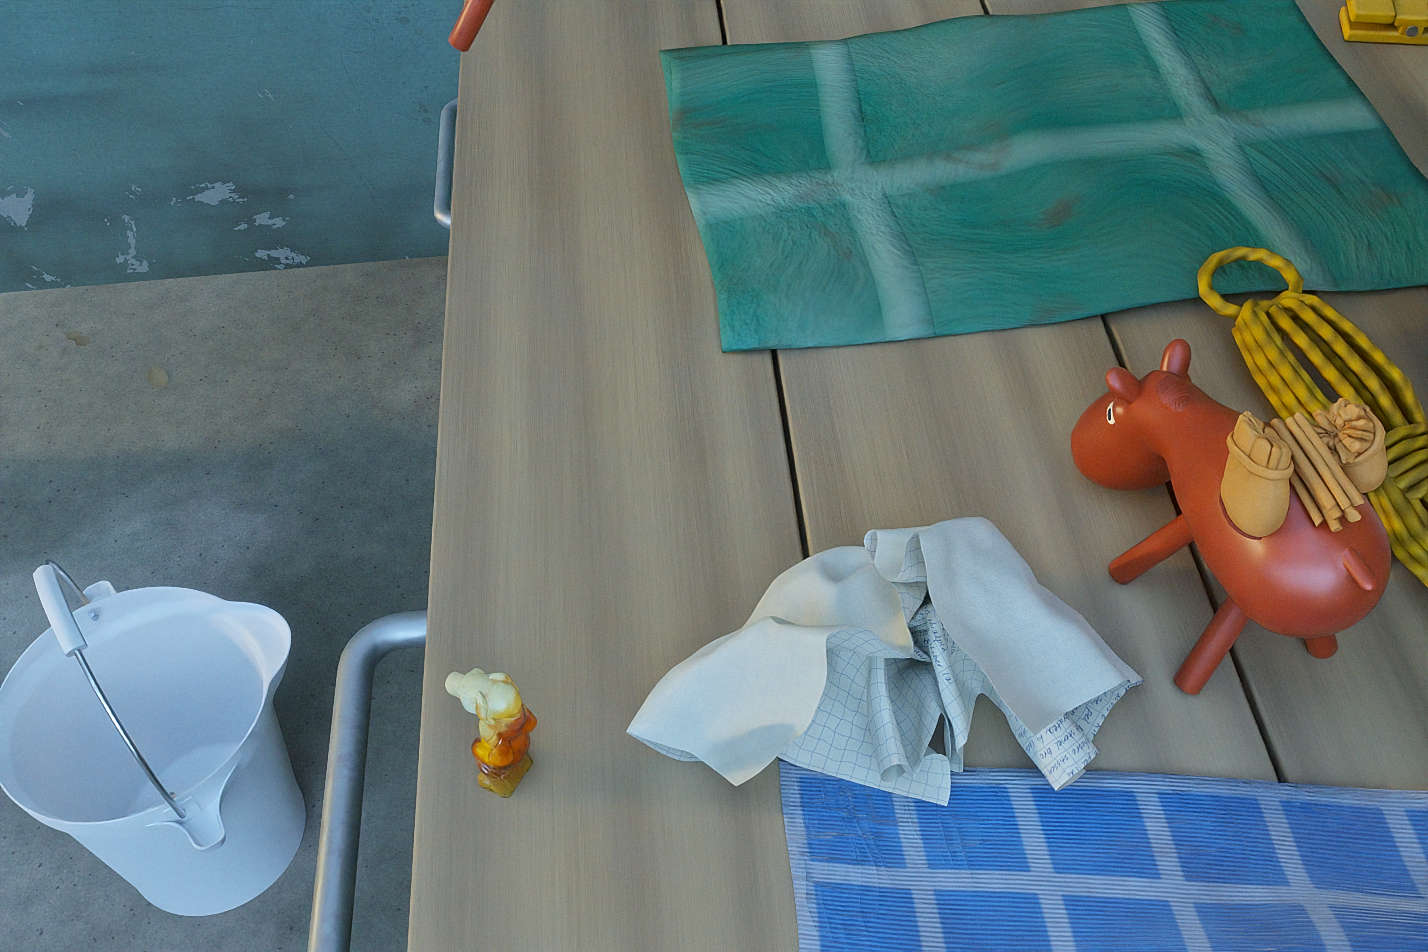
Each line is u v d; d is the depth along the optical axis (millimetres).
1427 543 510
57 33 1695
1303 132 705
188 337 1910
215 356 1883
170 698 1408
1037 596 479
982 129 719
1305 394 557
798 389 610
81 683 1332
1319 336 583
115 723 1107
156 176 1859
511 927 458
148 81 1753
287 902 1379
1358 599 442
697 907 460
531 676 520
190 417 1812
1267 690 505
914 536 462
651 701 489
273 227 1937
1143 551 519
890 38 774
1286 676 508
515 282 662
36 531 1698
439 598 545
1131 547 548
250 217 1922
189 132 1813
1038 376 609
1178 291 630
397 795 1450
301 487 1727
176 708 1420
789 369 618
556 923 458
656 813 482
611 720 507
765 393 609
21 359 1894
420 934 458
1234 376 605
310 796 1453
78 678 1327
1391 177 680
